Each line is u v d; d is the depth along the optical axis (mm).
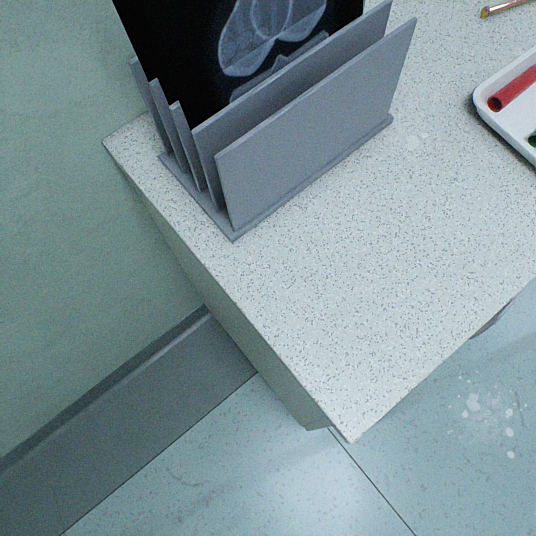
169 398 1424
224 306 798
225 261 568
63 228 725
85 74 541
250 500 1323
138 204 806
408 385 512
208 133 442
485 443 1352
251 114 465
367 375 517
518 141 577
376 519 1296
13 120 524
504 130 585
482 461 1337
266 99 463
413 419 1381
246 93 441
